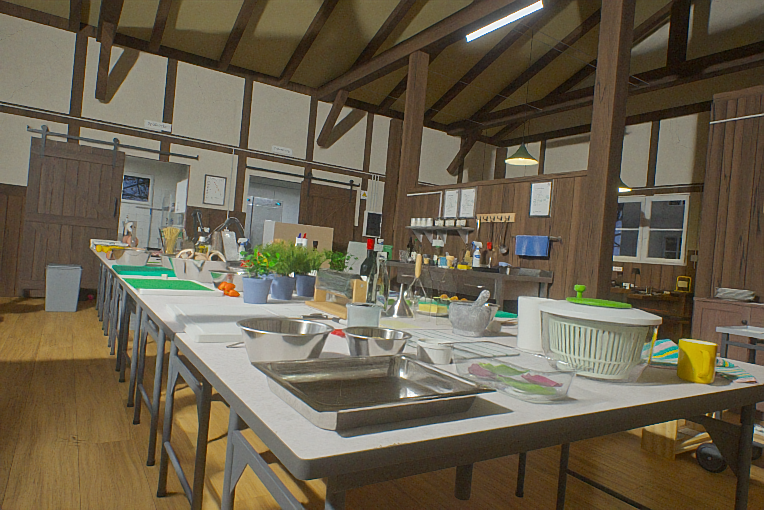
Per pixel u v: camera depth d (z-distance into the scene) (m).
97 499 1.793
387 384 0.922
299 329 1.098
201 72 7.441
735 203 4.254
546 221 4.274
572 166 9.335
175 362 1.789
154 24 6.707
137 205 10.698
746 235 4.168
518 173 10.451
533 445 0.833
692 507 2.147
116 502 1.784
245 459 1.083
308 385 0.869
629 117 8.442
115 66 6.831
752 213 4.143
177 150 7.313
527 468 2.405
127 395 2.951
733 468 1.461
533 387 0.901
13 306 5.650
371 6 6.976
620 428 0.971
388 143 9.269
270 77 8.014
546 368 1.202
